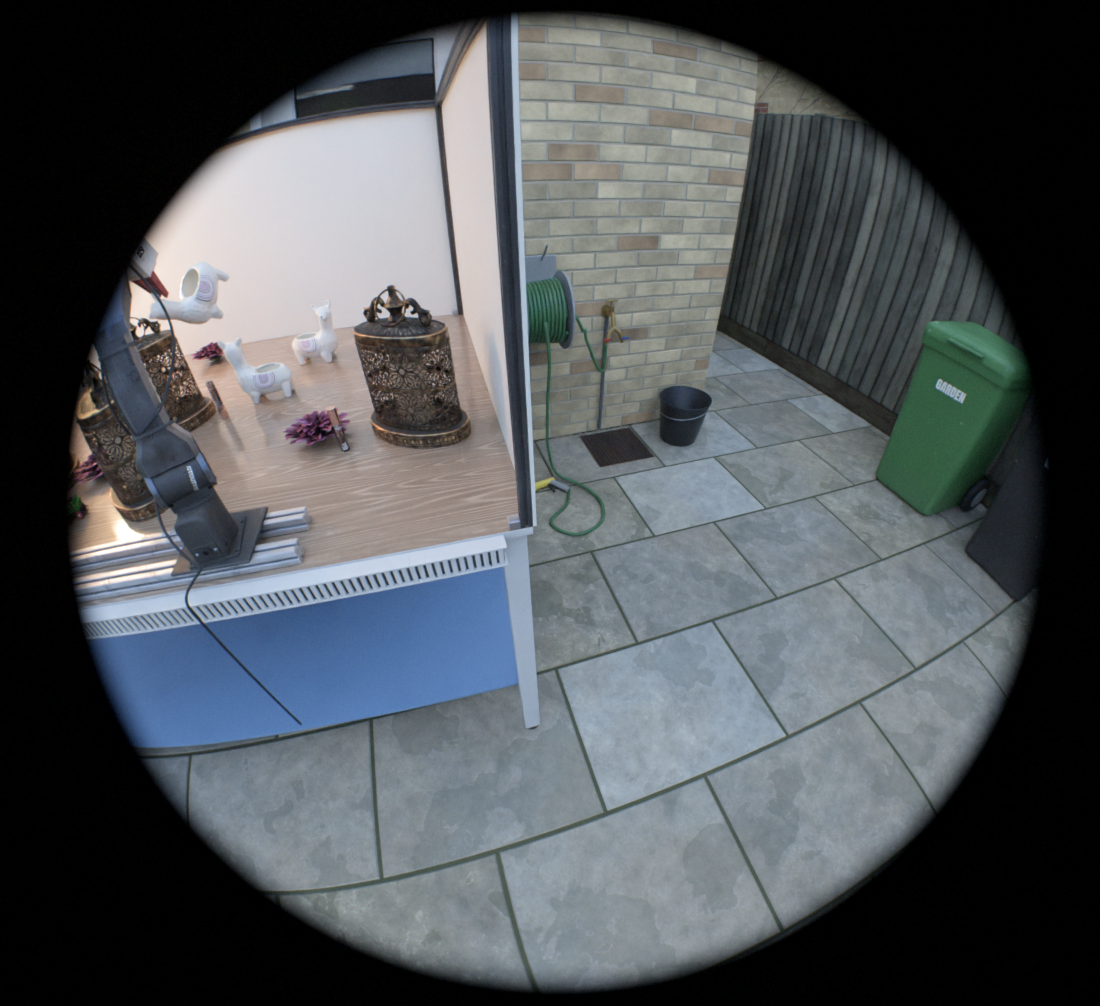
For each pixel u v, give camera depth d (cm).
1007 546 153.5
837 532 189.5
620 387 243.1
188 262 119.3
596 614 157.4
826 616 155.0
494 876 96.5
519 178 38.9
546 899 92.7
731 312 375.9
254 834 98.6
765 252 317.9
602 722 127.5
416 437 85.7
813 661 141.1
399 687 111.8
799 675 137.4
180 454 51.8
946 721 120.1
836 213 249.0
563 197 172.8
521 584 80.1
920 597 159.7
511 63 32.3
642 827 105.3
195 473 53.5
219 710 103.6
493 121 35.2
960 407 163.2
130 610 55.6
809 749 118.6
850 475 222.8
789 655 143.3
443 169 124.8
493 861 99.2
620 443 244.4
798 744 120.0
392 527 69.7
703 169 180.0
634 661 143.0
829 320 278.5
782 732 123.2
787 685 134.9
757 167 299.3
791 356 320.3
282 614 128.6
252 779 110.4
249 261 126.1
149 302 121.6
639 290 209.8
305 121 104.4
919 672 135.0
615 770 116.8
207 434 93.6
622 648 147.2
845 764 114.3
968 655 137.8
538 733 124.9
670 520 196.1
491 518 71.3
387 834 102.8
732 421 265.4
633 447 241.2
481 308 90.1
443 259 143.9
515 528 69.1
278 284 133.4
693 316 228.2
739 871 95.7
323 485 78.3
